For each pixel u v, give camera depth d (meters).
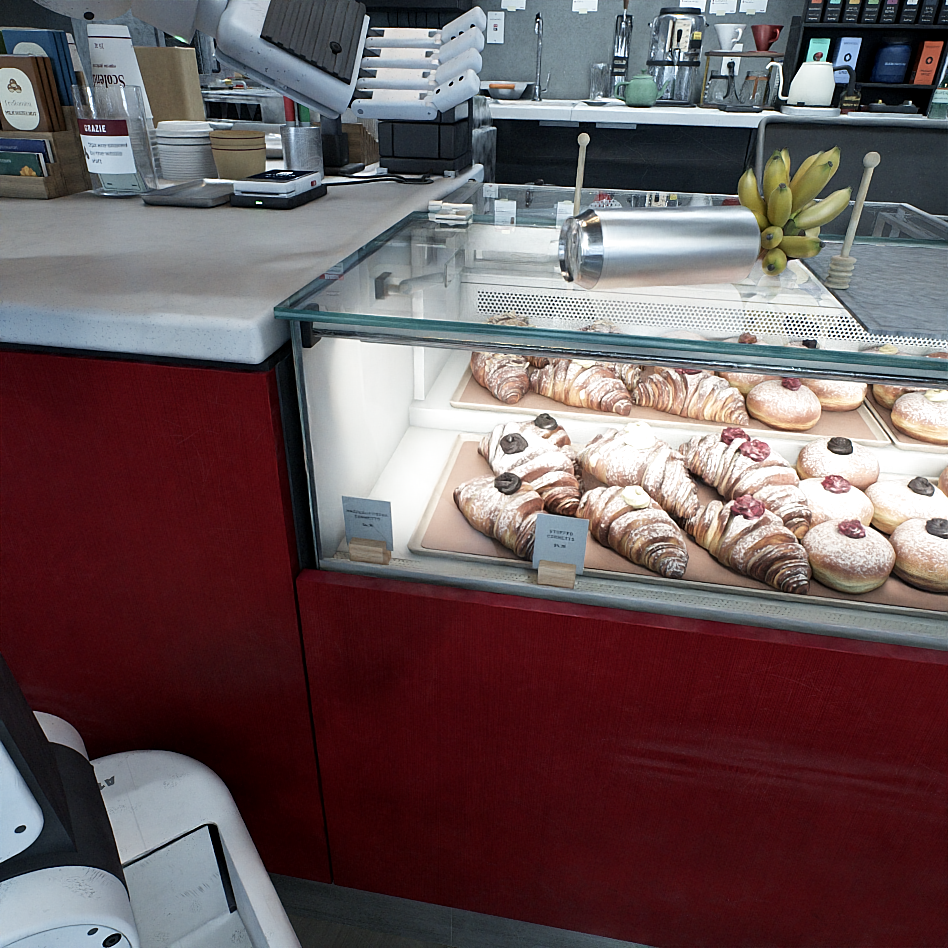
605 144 2.573
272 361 0.611
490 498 0.768
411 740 0.788
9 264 0.712
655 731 0.718
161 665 0.801
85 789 0.524
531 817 0.816
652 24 2.796
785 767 0.711
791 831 0.753
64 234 0.837
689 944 0.880
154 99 1.480
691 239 0.599
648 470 0.780
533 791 0.794
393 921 0.979
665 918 0.863
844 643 0.641
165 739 0.865
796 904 0.809
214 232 0.864
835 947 0.833
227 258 0.753
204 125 1.213
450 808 0.834
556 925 0.910
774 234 0.653
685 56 2.768
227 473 0.656
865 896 0.782
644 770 0.748
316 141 1.226
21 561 0.759
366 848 0.901
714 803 0.753
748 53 2.656
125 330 0.593
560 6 3.027
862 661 0.634
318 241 0.834
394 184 1.241
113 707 0.852
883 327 0.540
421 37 0.485
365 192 1.157
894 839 0.733
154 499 0.686
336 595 0.705
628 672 0.687
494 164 2.407
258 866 0.696
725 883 0.813
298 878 0.969
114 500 0.695
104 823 0.515
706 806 0.757
